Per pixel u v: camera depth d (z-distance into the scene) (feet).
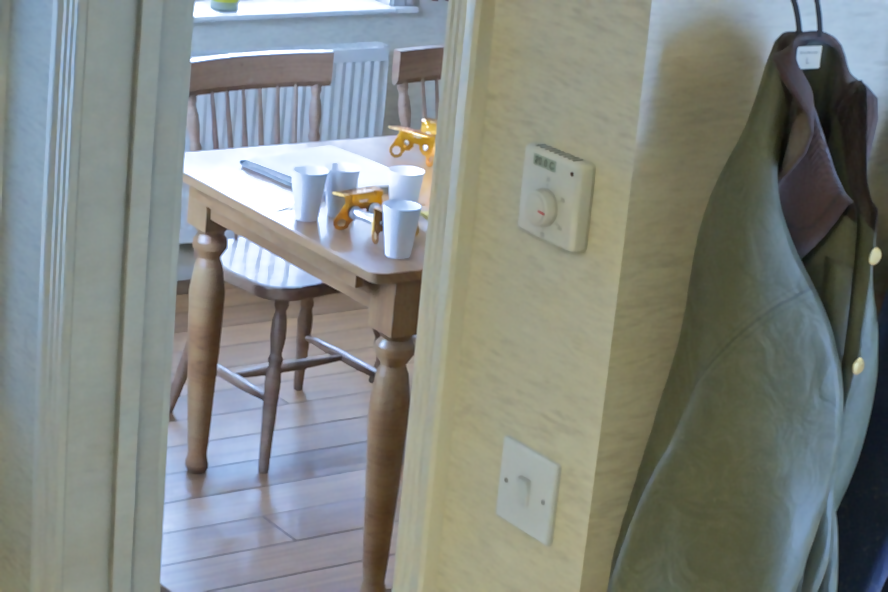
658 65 6.547
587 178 6.735
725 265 6.489
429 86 22.771
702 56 6.638
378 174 16.283
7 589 10.809
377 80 21.995
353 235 14.919
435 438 7.502
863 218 6.485
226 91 17.793
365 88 21.947
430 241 7.445
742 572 6.636
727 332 6.535
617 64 6.617
